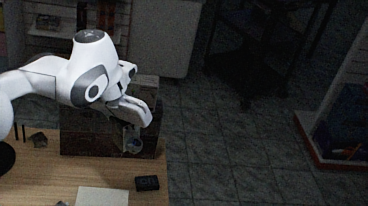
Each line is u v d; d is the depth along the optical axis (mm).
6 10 2505
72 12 2943
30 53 3144
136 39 3157
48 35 2751
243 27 3237
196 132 3018
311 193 2703
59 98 786
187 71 3755
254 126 3223
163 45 3213
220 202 2484
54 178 1283
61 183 1271
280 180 2752
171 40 3188
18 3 2766
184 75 3436
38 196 1213
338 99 2769
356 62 2667
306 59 4474
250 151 2951
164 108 3197
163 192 1319
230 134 3076
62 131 1300
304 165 2934
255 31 3213
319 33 4291
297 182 2767
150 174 1376
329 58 4614
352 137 2779
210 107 3330
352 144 2808
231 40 4520
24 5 2878
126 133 1017
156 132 1351
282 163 2906
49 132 1455
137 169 1384
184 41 3204
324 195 2710
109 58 819
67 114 1254
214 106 3354
